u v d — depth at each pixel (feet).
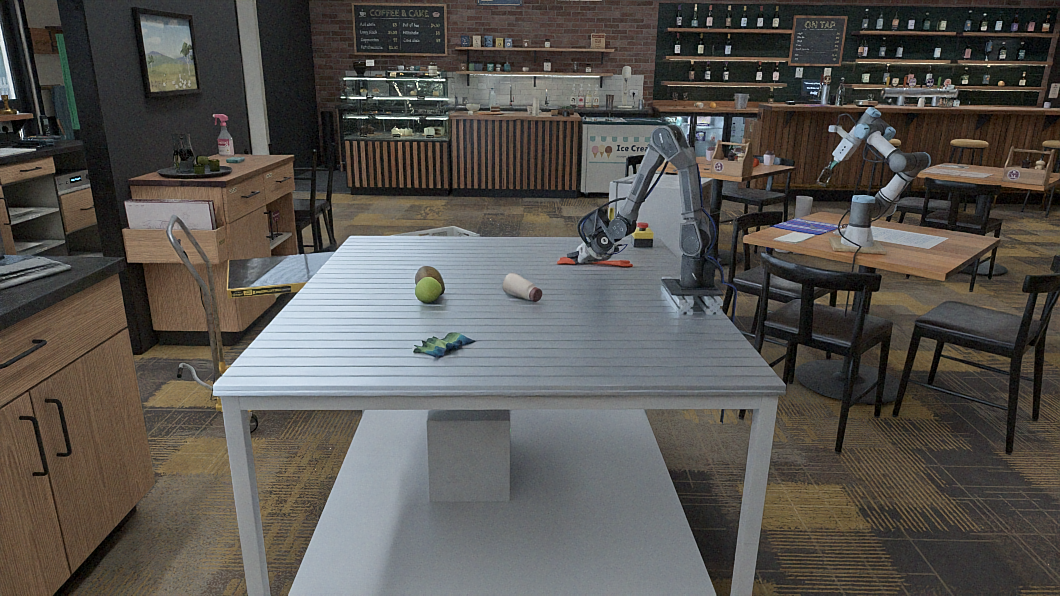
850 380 9.232
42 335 6.079
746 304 15.361
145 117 12.285
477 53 33.176
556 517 6.802
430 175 26.714
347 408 4.750
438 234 19.747
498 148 26.406
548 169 26.693
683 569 6.126
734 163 16.540
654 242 8.557
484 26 32.811
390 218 23.245
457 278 7.029
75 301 6.508
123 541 7.550
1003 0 32.286
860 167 26.926
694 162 6.062
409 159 26.533
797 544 7.661
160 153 12.793
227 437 4.790
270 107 28.083
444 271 7.245
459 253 7.959
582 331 5.675
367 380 4.748
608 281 6.993
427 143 26.395
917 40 32.817
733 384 4.770
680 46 32.981
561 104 33.827
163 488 8.489
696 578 6.020
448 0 32.473
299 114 31.508
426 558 6.214
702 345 5.427
